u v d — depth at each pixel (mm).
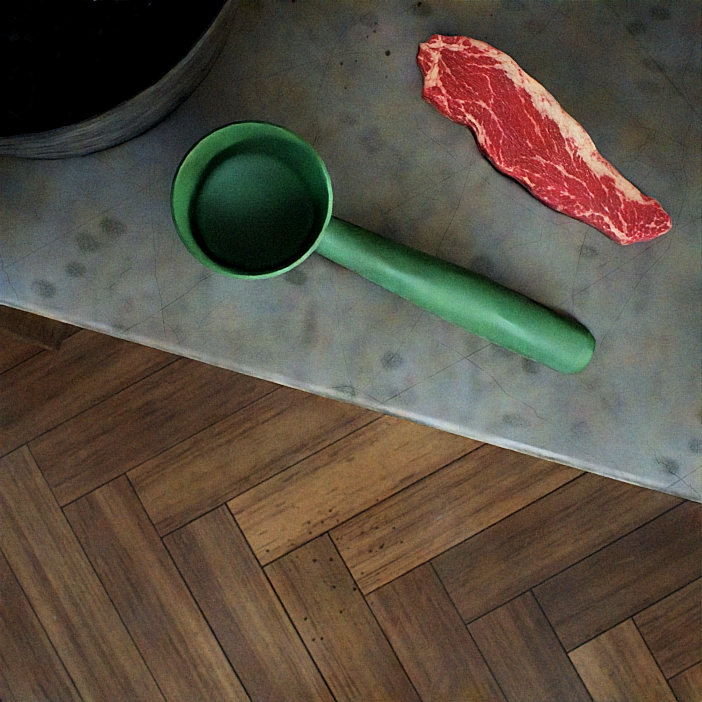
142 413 1686
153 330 828
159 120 824
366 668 1663
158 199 834
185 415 1686
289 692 1662
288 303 829
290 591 1671
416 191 833
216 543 1675
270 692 1662
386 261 792
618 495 1676
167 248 832
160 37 828
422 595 1669
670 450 822
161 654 1666
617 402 824
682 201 832
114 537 1676
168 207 834
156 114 795
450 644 1665
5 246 833
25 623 1670
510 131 824
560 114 827
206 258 791
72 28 822
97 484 1680
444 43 830
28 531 1677
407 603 1669
